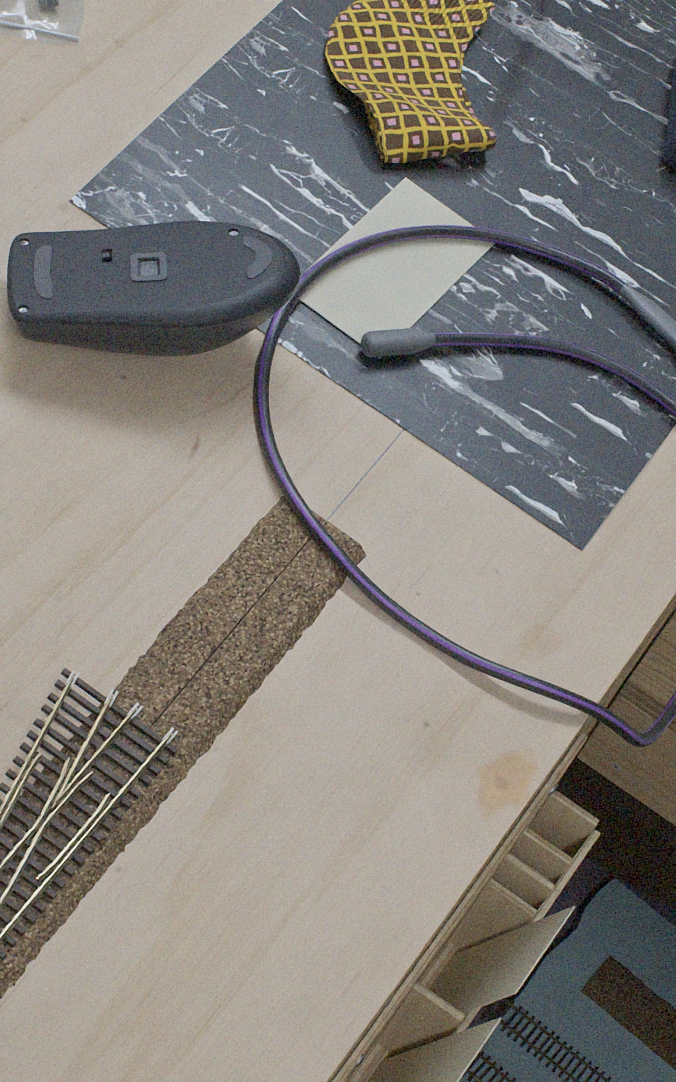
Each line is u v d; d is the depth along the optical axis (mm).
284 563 1174
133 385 1212
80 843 1070
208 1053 1043
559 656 1189
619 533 1235
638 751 1526
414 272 1288
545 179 1345
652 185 1362
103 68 1313
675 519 1248
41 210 1254
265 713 1135
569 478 1244
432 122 1323
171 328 1177
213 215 1277
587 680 1186
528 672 1181
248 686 1136
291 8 1367
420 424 1239
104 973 1051
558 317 1297
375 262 1285
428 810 1129
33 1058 1024
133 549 1164
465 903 1174
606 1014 2224
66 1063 1026
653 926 2282
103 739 1103
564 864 1260
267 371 1227
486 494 1228
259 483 1200
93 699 1118
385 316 1268
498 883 1243
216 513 1185
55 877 1060
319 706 1144
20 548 1149
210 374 1226
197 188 1284
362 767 1133
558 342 1279
